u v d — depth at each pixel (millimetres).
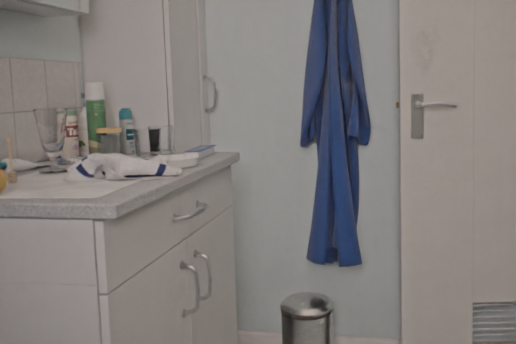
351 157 2057
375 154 2112
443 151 1877
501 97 1859
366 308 2183
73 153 1691
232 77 2174
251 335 2264
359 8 2063
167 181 1257
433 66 1847
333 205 2036
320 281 2203
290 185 2182
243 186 2215
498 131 1871
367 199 2136
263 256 2232
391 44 2058
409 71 1849
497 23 1833
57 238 1050
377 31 2061
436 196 1894
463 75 1851
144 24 1834
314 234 2018
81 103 1873
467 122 1867
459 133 1871
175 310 1359
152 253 1236
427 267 1920
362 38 2073
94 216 1026
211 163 1545
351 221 1977
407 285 1926
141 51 1846
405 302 1933
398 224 2126
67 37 1809
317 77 1961
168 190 1250
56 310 1067
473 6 1827
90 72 1885
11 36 1549
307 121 2013
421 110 1856
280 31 2122
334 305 2204
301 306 1995
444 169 1884
